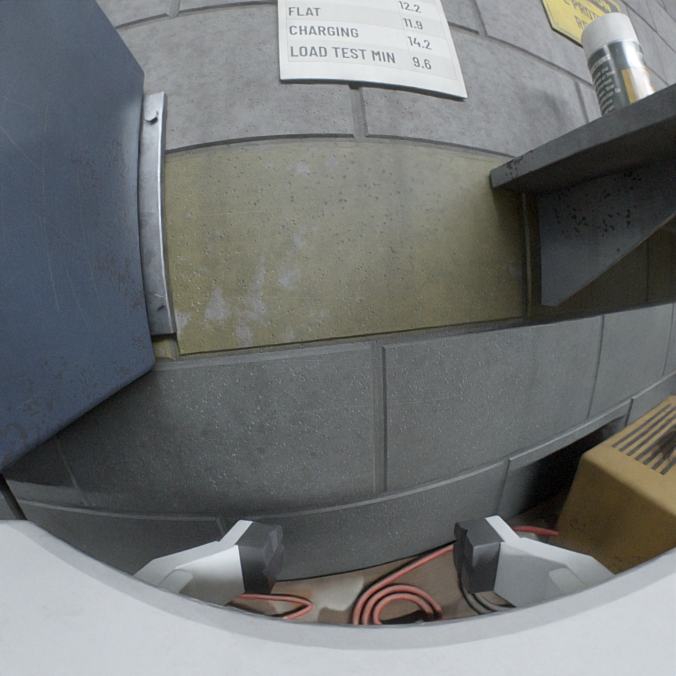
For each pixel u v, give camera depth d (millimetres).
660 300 355
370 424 276
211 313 233
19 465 219
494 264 268
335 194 232
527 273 280
